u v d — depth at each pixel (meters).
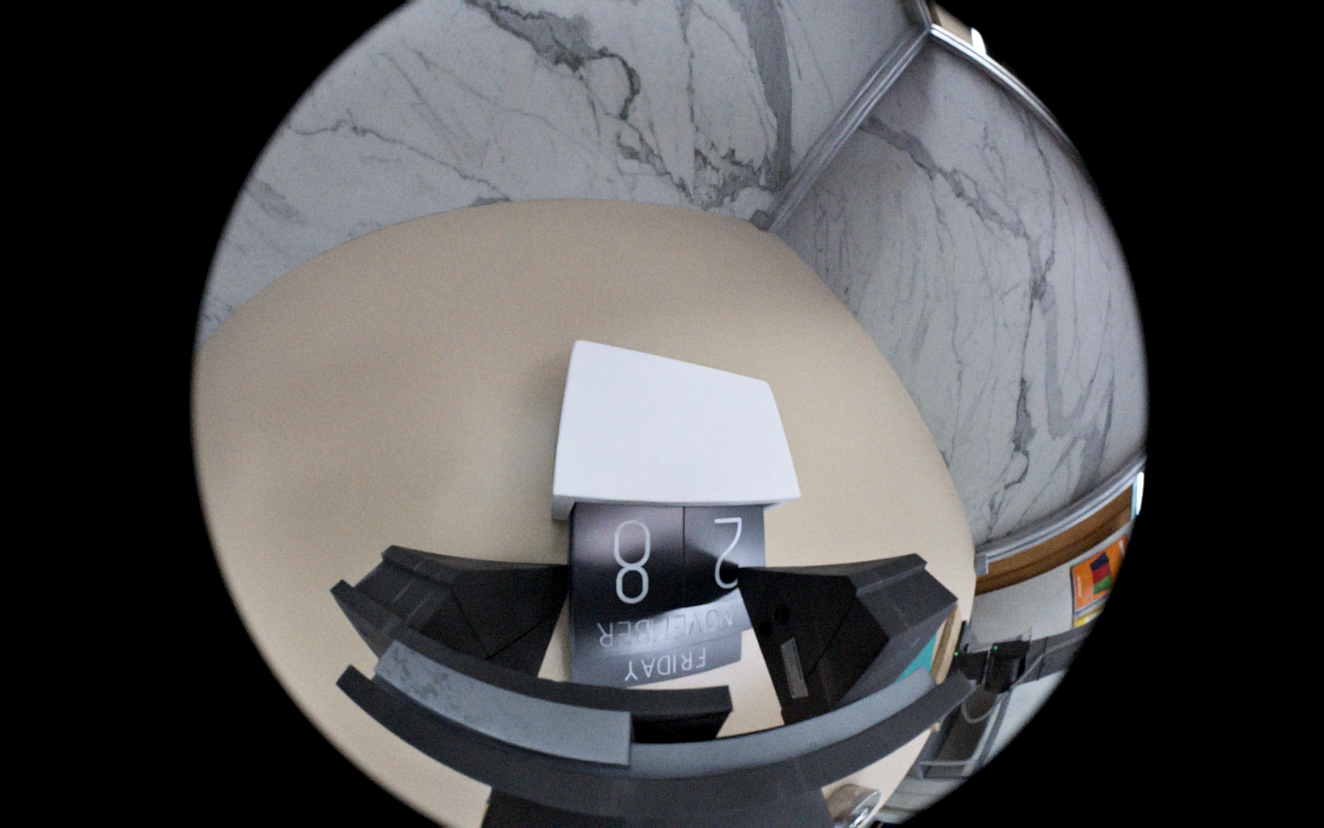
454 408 0.140
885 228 0.400
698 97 0.236
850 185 0.409
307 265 0.101
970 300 0.316
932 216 0.310
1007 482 0.308
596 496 0.095
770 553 0.178
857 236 0.455
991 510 0.344
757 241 0.492
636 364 0.136
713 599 0.116
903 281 0.418
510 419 0.154
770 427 0.151
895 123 0.254
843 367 0.370
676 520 0.124
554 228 0.261
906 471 0.325
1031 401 0.244
